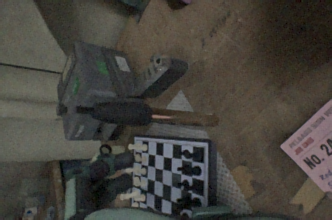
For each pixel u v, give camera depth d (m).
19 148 0.868
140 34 0.618
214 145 0.377
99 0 0.624
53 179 1.002
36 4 0.569
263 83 0.330
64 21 0.634
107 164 0.145
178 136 0.466
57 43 0.678
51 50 0.688
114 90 0.512
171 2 0.519
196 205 0.366
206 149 0.370
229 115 0.372
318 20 0.276
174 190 0.423
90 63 0.534
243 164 0.346
